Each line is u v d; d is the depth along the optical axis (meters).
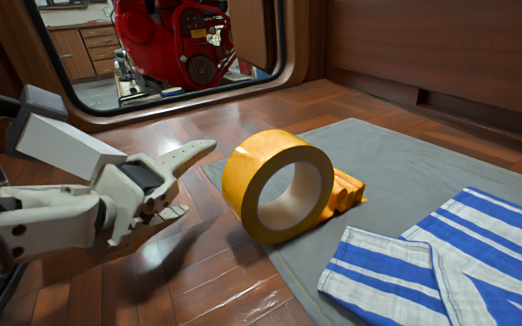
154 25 1.470
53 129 0.174
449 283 0.178
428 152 0.359
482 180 0.295
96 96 3.502
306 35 0.698
